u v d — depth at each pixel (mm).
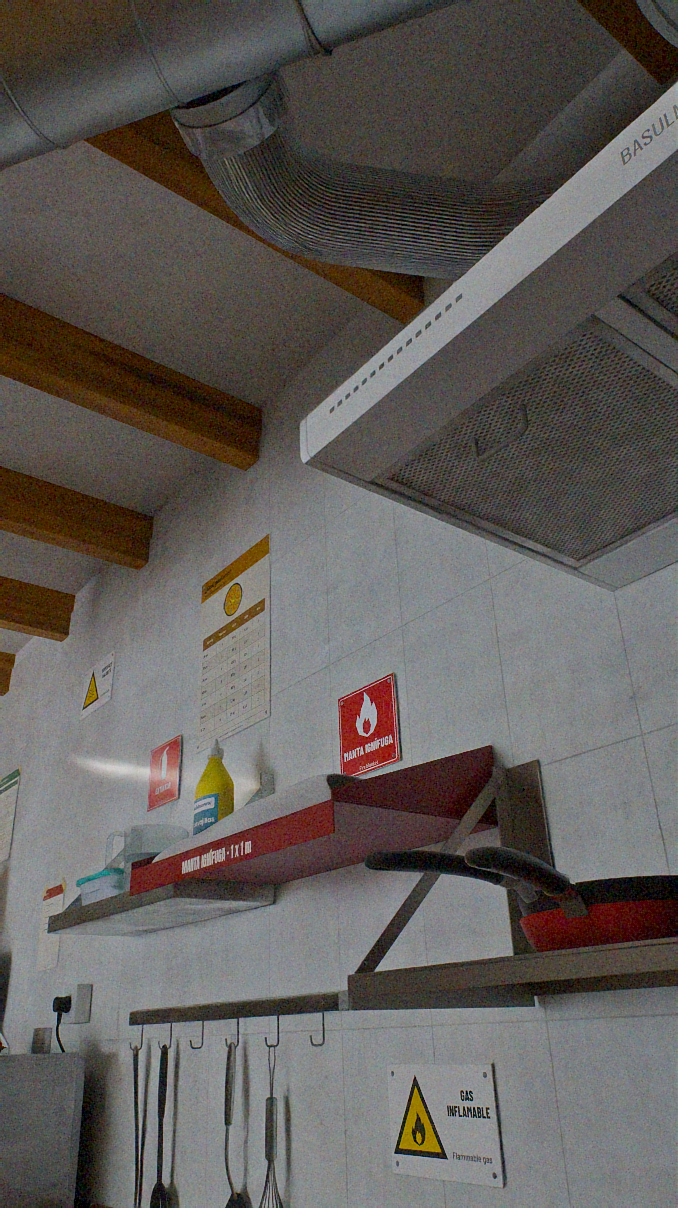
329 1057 1318
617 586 1091
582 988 996
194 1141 1547
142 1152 1677
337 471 847
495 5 1292
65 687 2706
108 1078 1859
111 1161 1763
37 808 2638
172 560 2275
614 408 781
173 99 885
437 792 1105
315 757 1540
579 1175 949
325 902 1417
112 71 827
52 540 2287
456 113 1440
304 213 1085
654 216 592
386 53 1348
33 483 2276
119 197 1552
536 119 1455
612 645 1087
